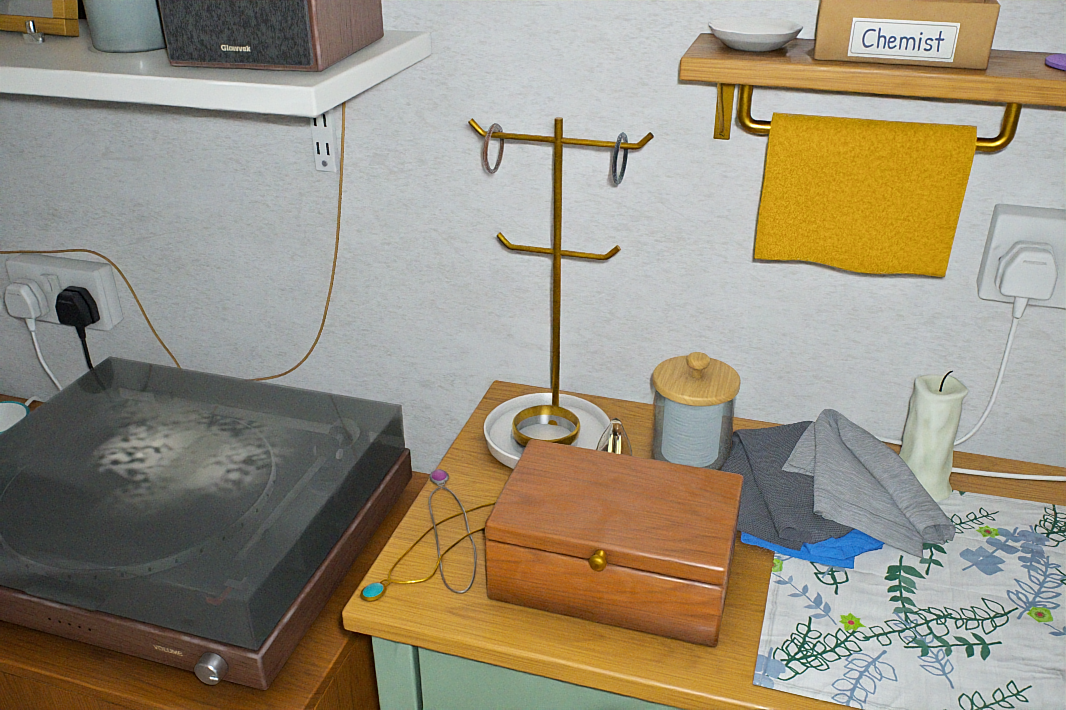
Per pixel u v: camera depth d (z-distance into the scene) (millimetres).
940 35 747
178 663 902
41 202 1229
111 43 865
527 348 1113
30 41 910
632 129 953
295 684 908
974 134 774
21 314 1248
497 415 1007
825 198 830
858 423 1032
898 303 956
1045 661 719
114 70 808
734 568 815
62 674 919
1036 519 868
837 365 1007
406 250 1099
